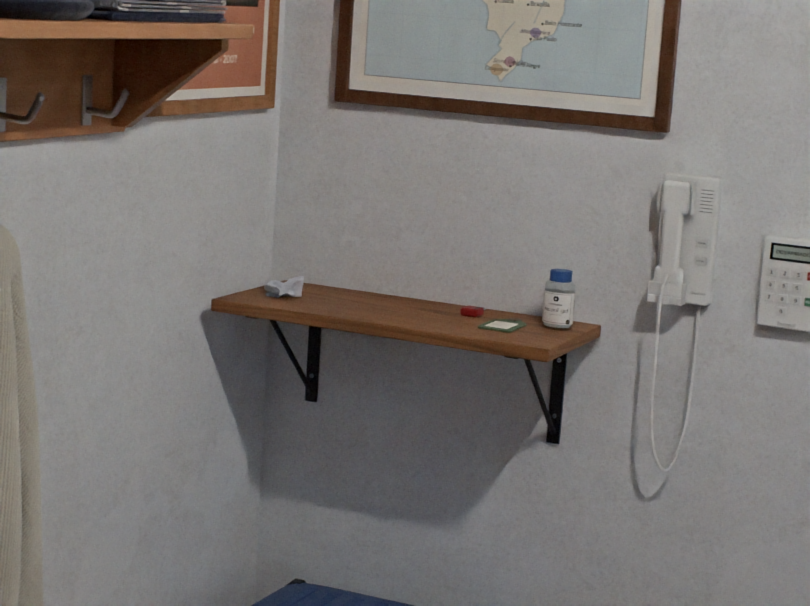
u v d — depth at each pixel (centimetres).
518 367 309.2
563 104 298.1
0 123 243.5
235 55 302.8
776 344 289.4
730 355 292.9
